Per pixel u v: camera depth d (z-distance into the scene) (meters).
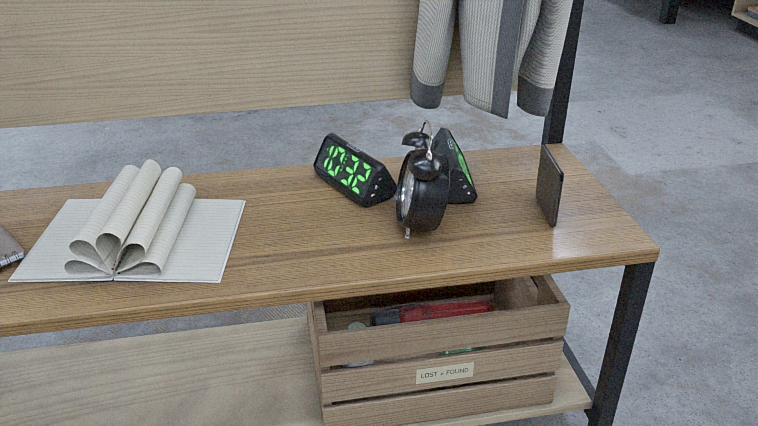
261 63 1.116
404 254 0.985
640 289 1.040
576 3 1.155
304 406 1.197
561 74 1.220
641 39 3.253
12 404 1.198
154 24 1.054
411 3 1.110
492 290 1.417
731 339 1.498
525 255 0.983
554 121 1.267
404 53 1.152
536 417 1.314
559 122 1.270
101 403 1.201
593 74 2.859
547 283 1.135
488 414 1.182
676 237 1.835
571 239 1.017
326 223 1.053
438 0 1.004
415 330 1.054
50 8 1.014
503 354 1.117
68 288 0.917
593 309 1.584
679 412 1.324
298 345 1.326
